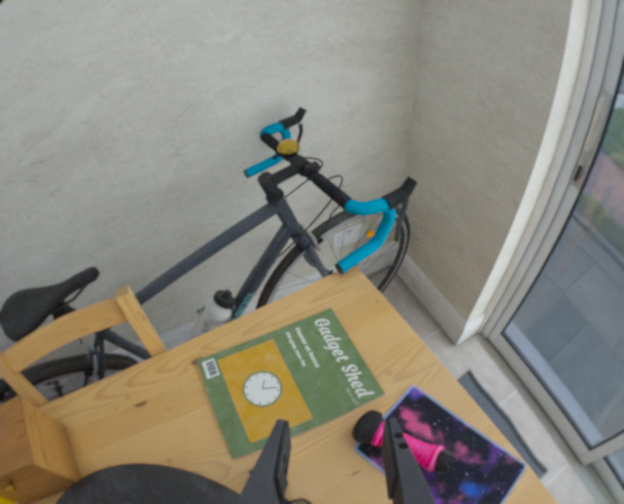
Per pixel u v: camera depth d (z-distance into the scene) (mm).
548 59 620
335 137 1143
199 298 1350
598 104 613
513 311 1249
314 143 1123
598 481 899
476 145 991
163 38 689
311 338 680
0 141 604
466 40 827
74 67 615
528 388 1261
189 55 753
